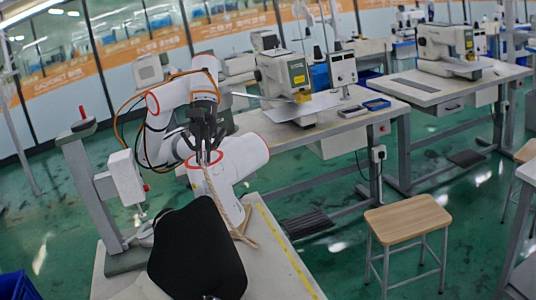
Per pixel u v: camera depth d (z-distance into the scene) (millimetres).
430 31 2085
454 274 1592
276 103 1860
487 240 1730
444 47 2157
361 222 2185
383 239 1326
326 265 1902
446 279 1580
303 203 2517
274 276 852
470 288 1474
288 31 5947
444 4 6697
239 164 1044
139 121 5468
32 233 2762
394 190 2424
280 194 2054
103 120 5461
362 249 1956
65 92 5102
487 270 1536
